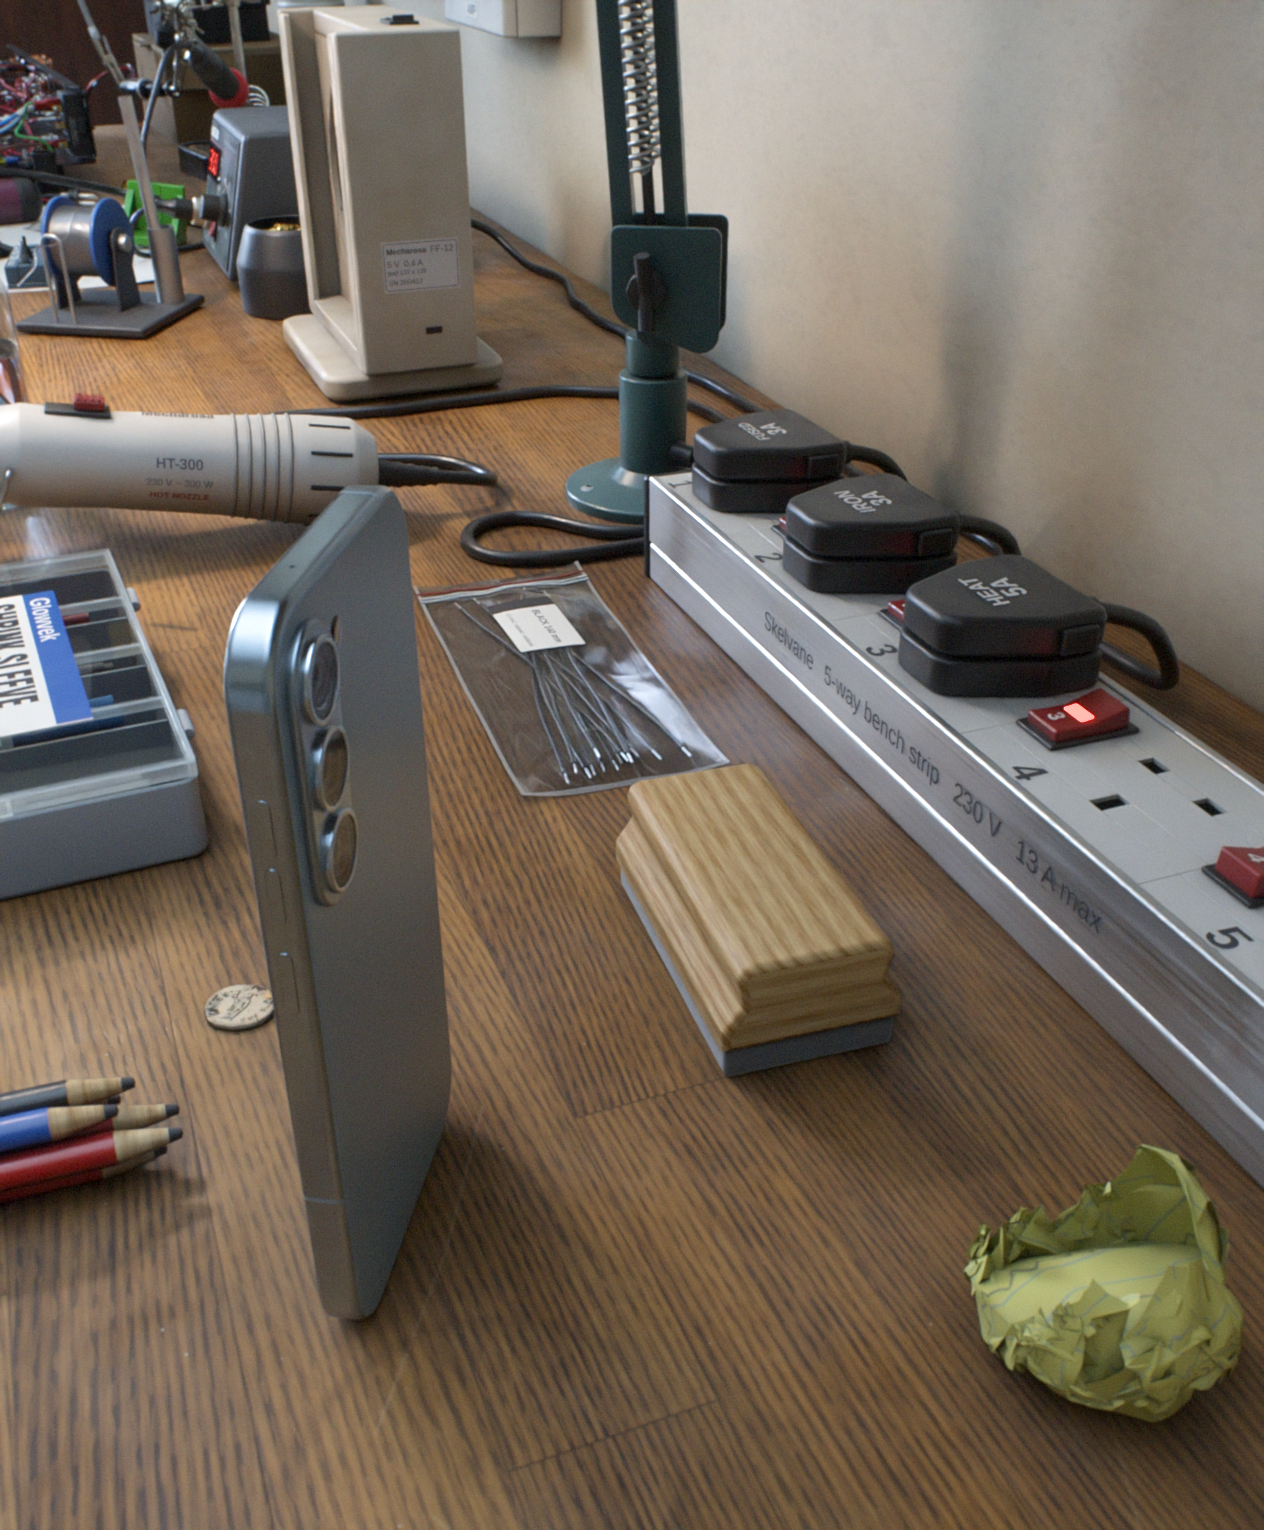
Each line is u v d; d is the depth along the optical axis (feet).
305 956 0.808
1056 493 1.998
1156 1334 0.864
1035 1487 0.888
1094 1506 0.878
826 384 2.526
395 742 0.930
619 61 1.977
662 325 2.107
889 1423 0.924
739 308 2.779
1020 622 1.393
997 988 1.282
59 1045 1.221
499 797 1.545
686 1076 1.189
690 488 1.912
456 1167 1.106
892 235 2.250
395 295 2.576
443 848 1.465
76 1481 0.892
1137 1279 0.929
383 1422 0.925
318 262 2.956
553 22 3.328
